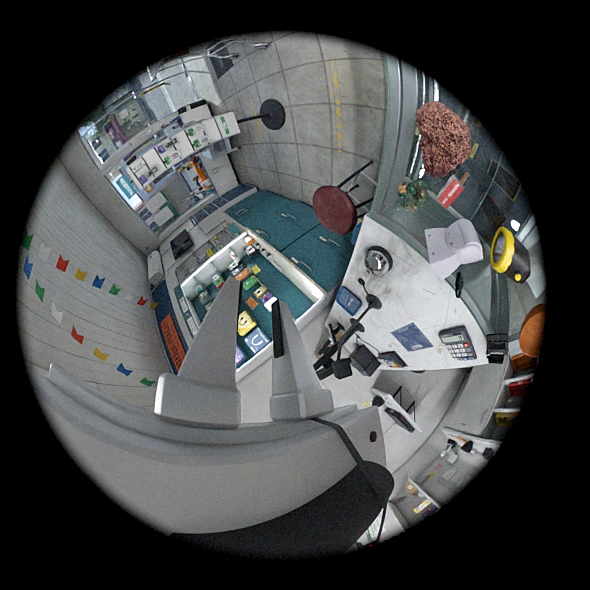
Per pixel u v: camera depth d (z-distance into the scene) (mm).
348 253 1250
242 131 1262
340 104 412
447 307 224
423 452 463
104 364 579
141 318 1469
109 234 1334
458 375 767
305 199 1690
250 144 1438
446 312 232
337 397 1095
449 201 146
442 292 224
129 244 1961
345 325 924
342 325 971
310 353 1307
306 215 1544
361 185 963
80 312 511
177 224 2639
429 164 87
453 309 207
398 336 486
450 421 388
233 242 1623
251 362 1053
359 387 1091
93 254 875
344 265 1207
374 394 1028
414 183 132
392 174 176
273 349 69
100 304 829
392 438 760
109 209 1226
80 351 377
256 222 1627
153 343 1430
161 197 2014
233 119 647
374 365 792
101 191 858
